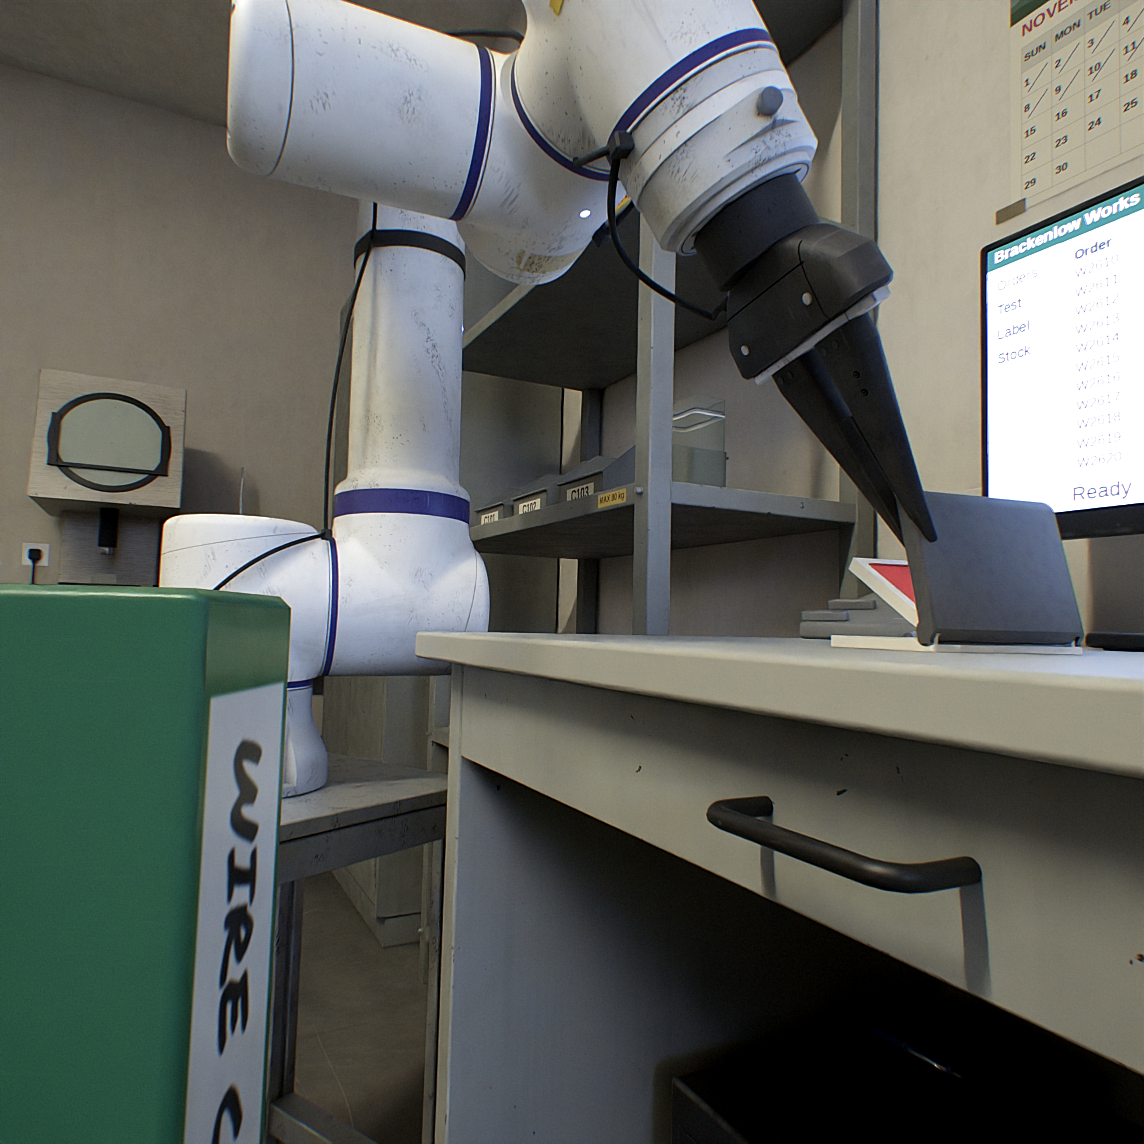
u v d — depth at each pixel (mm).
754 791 365
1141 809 224
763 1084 725
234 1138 179
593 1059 761
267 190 3411
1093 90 953
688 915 819
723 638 758
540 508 1307
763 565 1422
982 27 1091
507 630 2059
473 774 720
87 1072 149
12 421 2958
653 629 1006
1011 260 795
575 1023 755
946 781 278
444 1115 698
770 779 356
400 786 871
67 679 154
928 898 282
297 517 3402
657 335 1030
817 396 446
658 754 435
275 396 3385
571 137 456
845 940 915
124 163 3168
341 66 436
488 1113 712
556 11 409
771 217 405
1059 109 988
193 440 3232
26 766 152
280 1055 1069
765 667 319
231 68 426
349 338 2520
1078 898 238
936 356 1125
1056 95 992
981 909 264
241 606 174
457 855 710
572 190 493
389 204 508
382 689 1937
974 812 268
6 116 2998
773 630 1390
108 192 3138
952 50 1131
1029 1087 734
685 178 400
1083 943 236
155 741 153
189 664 155
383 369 903
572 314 1492
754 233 407
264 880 193
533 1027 735
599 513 1140
